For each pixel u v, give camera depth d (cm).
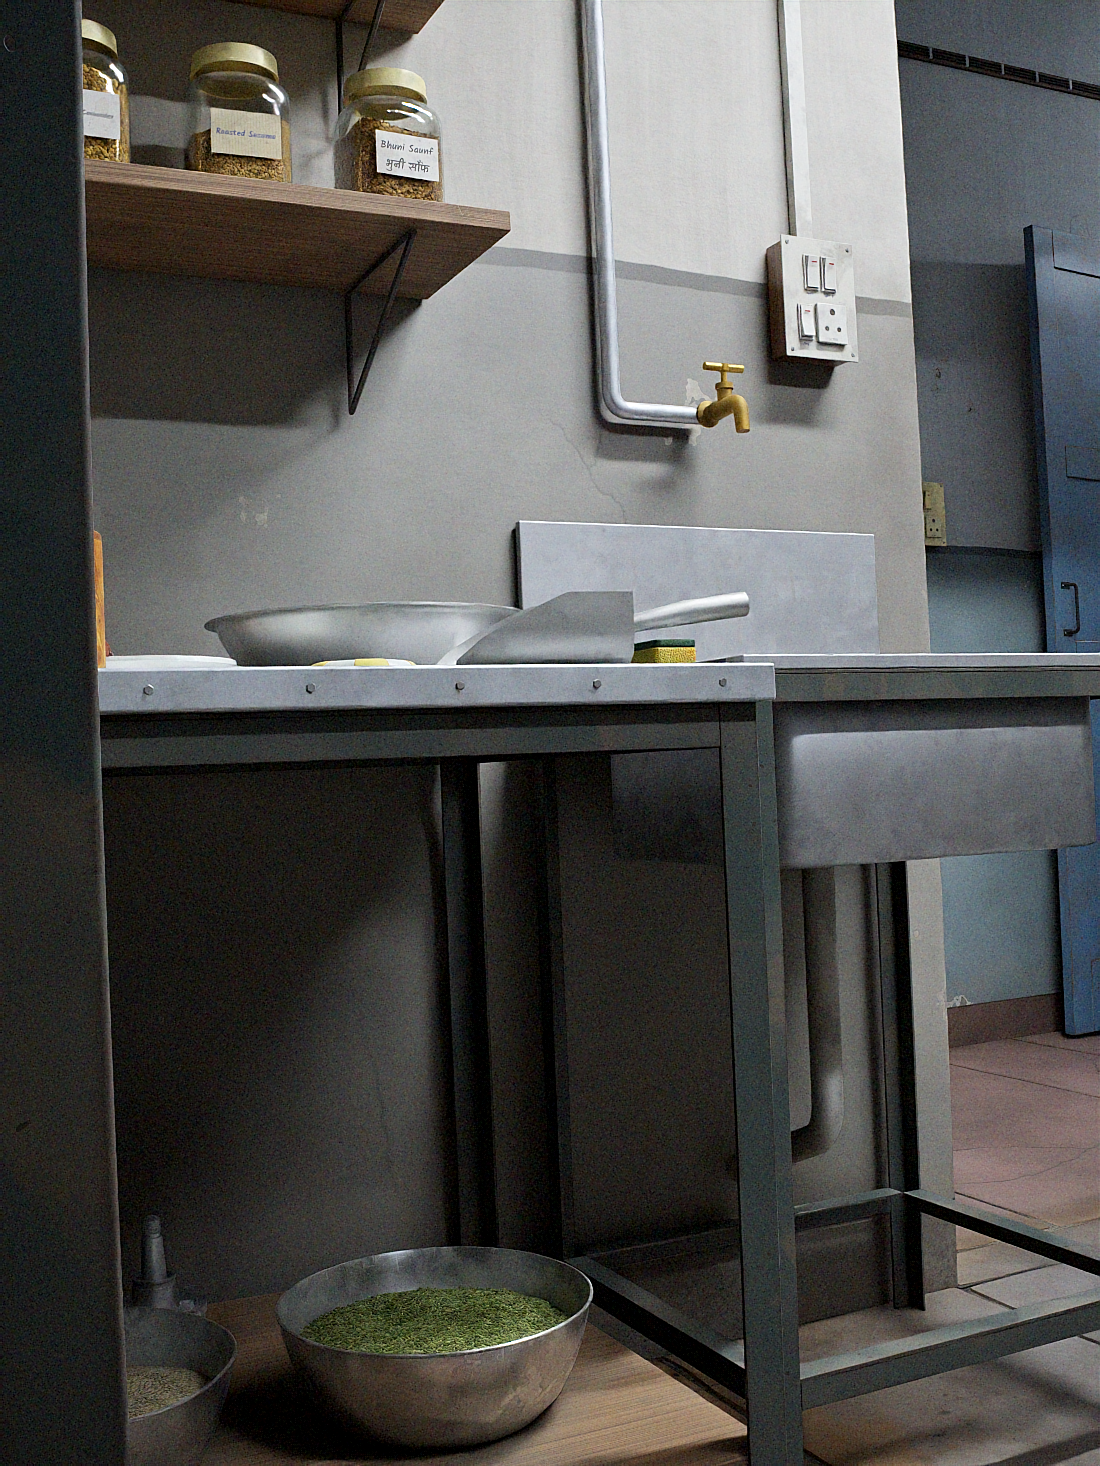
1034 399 384.6
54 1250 26.9
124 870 160.5
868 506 204.5
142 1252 140.8
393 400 175.8
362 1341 129.1
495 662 119.2
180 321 165.4
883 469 205.8
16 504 27.1
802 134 200.3
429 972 174.8
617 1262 180.8
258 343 169.1
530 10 185.6
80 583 27.6
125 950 160.2
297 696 103.9
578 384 186.3
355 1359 118.8
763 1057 120.5
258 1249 164.9
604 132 186.1
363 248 159.4
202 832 164.2
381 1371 118.2
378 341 164.5
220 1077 164.0
